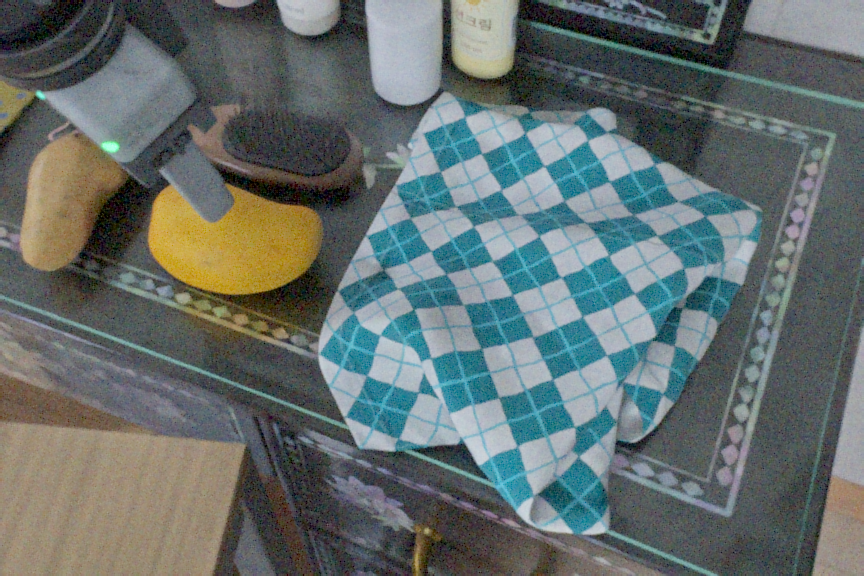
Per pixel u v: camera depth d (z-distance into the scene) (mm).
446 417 595
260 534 696
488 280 624
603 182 664
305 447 657
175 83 431
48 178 646
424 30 682
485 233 650
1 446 639
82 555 599
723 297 626
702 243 605
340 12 795
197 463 628
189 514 610
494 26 708
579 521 549
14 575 594
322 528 792
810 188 693
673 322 611
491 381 577
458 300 608
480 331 595
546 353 588
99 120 420
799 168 703
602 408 565
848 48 766
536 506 551
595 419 574
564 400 565
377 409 599
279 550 766
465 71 753
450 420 594
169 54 476
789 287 649
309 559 885
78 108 424
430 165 700
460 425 571
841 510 1291
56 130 668
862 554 1265
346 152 690
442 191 691
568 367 577
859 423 1146
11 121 737
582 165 671
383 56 703
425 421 594
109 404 754
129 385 698
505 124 706
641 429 586
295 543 1285
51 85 425
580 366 575
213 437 719
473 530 650
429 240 663
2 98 751
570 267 618
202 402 668
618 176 664
